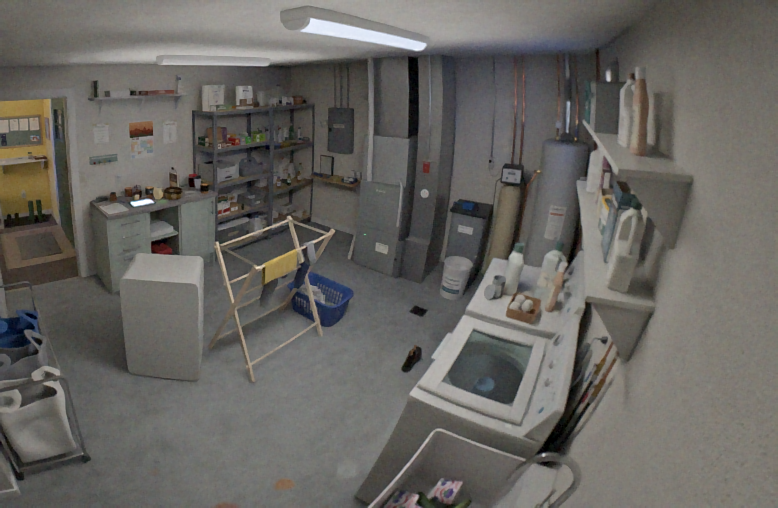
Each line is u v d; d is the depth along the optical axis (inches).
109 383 81.23
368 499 33.21
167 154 162.40
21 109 213.10
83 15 45.66
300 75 197.44
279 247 164.08
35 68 131.04
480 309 47.12
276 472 48.69
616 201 18.26
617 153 18.15
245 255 158.94
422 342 79.35
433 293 102.72
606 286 14.09
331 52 108.53
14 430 48.49
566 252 63.16
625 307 9.87
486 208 101.65
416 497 20.01
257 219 172.98
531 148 90.49
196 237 148.02
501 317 42.04
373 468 35.32
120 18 49.20
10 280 136.32
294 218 190.79
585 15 26.80
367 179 133.90
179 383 81.24
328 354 85.65
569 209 63.57
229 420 66.55
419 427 31.00
